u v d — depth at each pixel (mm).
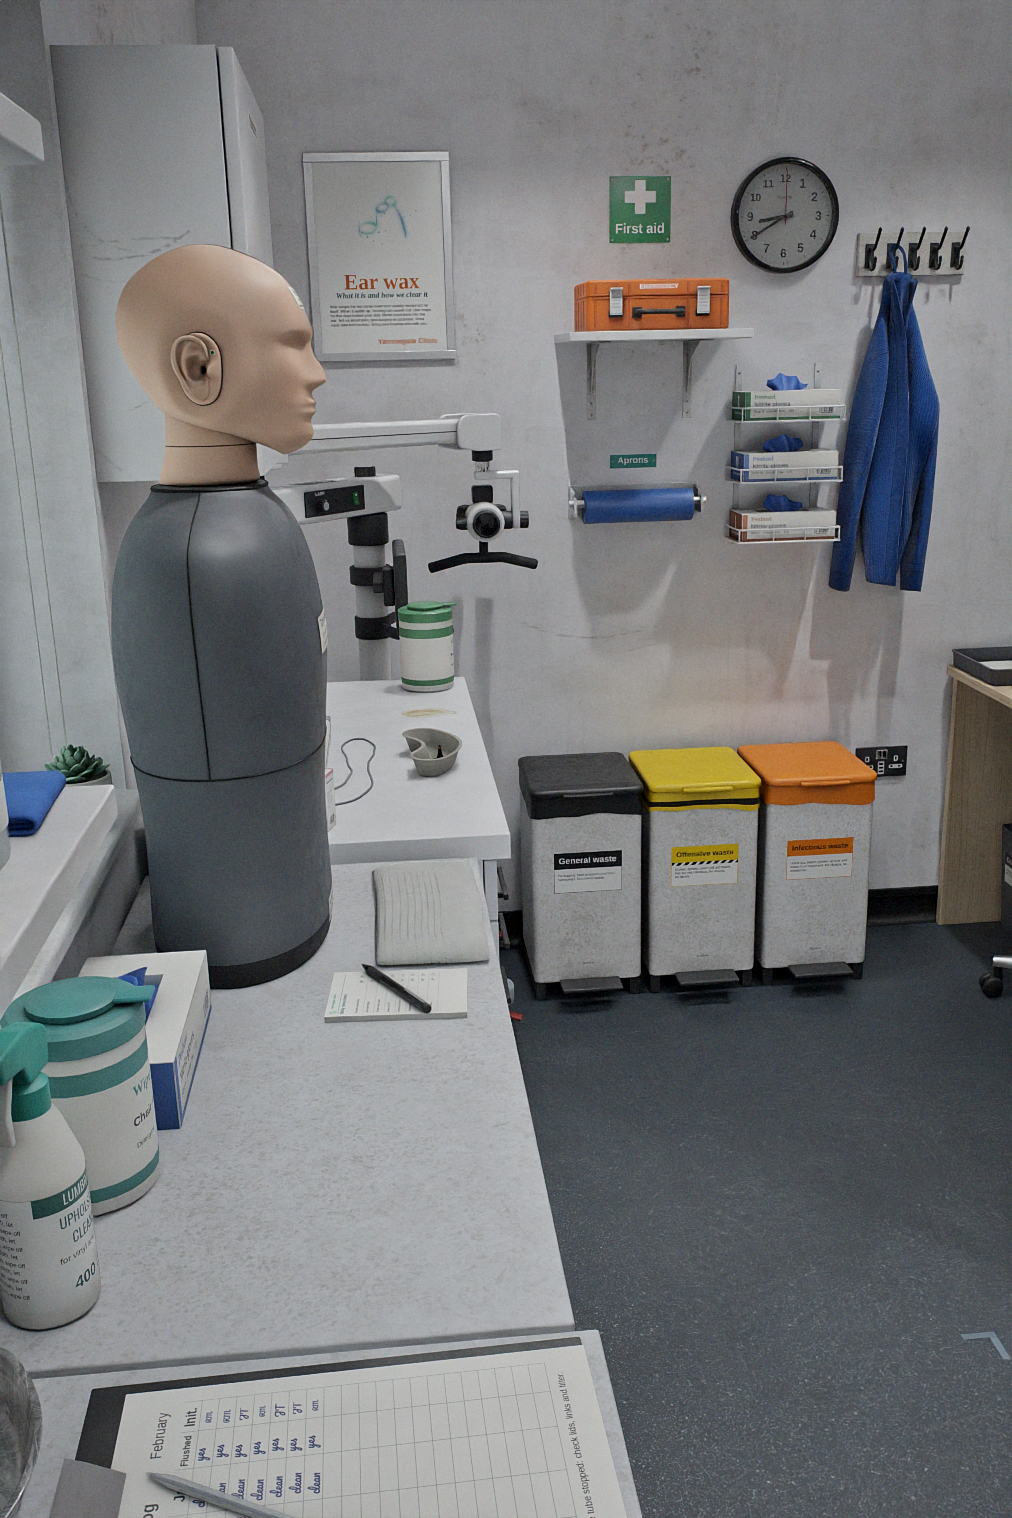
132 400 1659
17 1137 908
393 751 2277
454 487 3297
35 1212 912
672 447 3323
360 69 3017
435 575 3354
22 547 1671
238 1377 862
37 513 1638
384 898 1654
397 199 3093
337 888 1734
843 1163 2628
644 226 3168
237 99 1589
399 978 1458
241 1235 1041
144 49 1552
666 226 3173
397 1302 962
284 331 1387
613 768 3314
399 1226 1047
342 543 3309
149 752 1408
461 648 3412
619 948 3302
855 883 3316
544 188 3125
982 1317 2198
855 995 3319
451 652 2692
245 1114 1211
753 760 3363
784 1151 2672
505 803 3541
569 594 3401
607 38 3049
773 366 3292
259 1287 981
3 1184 908
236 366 1370
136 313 1362
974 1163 2618
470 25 3014
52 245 1578
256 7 2961
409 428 2845
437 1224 1049
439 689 2683
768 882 3295
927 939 3628
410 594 3361
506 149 3093
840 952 3365
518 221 3140
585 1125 2780
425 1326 937
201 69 1564
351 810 1977
